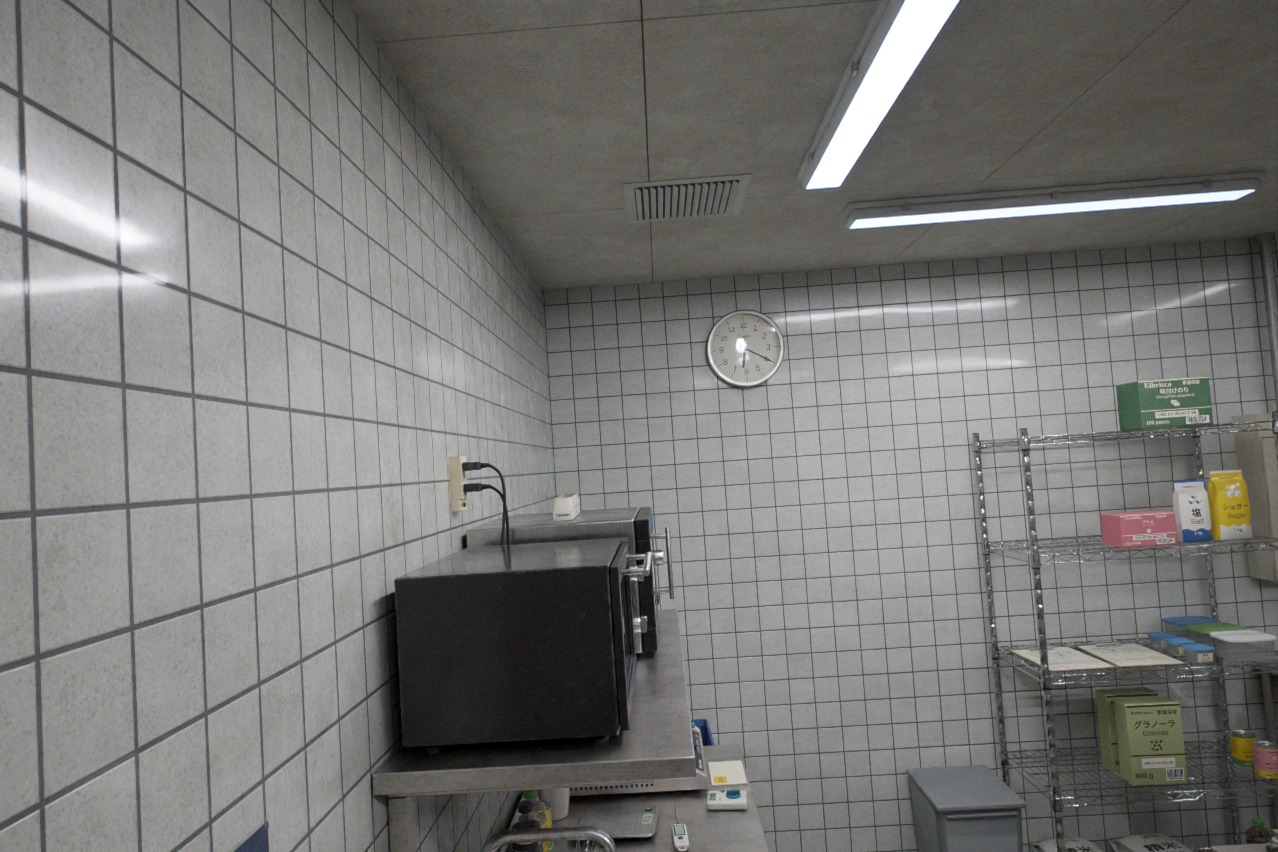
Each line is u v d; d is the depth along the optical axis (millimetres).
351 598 1087
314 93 1079
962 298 3219
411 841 1171
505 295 2409
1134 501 3158
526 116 1668
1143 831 3099
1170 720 2728
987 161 2119
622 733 1207
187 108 771
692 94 1619
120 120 670
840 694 3163
